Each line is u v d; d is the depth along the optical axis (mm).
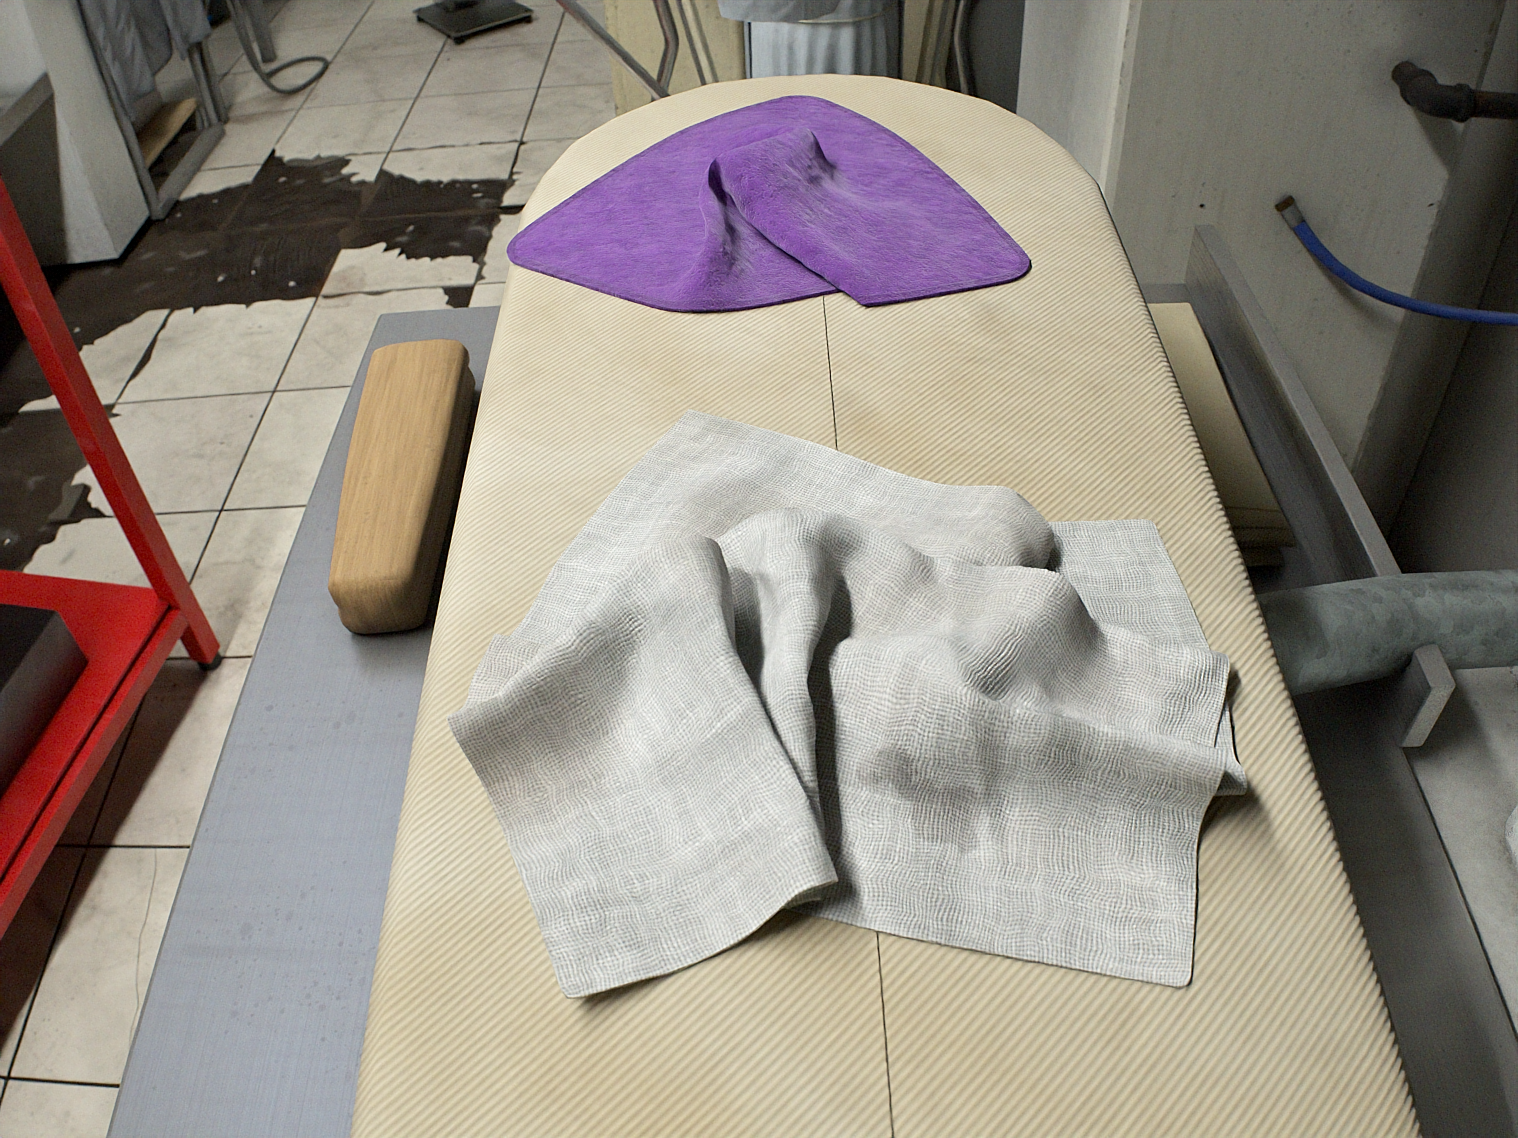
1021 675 354
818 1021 303
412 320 894
